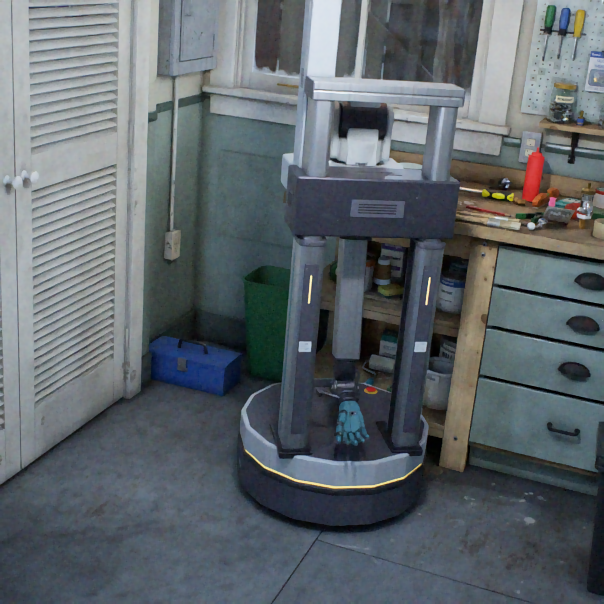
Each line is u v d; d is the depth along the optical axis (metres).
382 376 3.783
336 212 2.737
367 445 3.058
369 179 2.722
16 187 2.824
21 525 2.945
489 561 2.963
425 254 2.821
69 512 3.030
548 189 3.509
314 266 2.769
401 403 2.989
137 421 3.622
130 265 3.599
